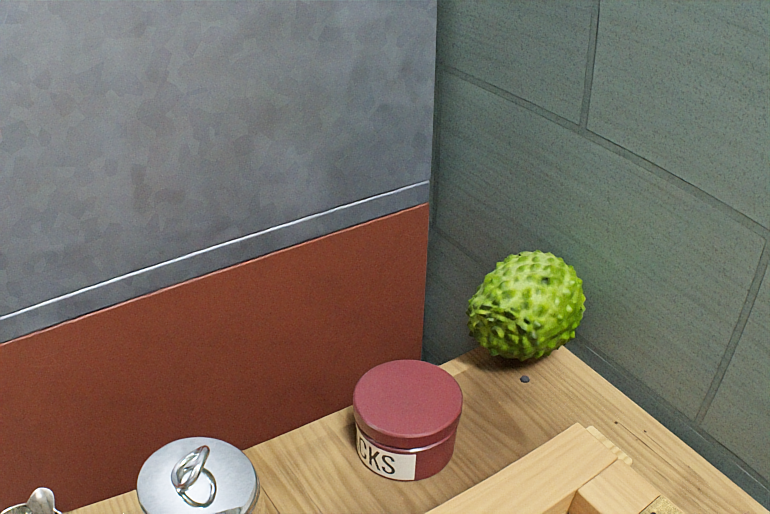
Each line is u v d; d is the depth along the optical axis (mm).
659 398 541
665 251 497
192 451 407
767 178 390
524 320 520
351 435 524
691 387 503
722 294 453
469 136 682
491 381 579
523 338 529
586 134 539
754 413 442
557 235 609
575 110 541
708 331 474
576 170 563
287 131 607
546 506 372
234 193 605
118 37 471
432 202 781
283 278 686
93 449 639
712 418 486
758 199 402
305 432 526
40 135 467
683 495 450
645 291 528
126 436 659
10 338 526
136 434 666
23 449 582
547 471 397
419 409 471
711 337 472
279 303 699
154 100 516
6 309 512
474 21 616
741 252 427
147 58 495
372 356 825
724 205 432
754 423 443
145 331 616
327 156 646
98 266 554
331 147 644
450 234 768
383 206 718
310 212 666
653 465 482
